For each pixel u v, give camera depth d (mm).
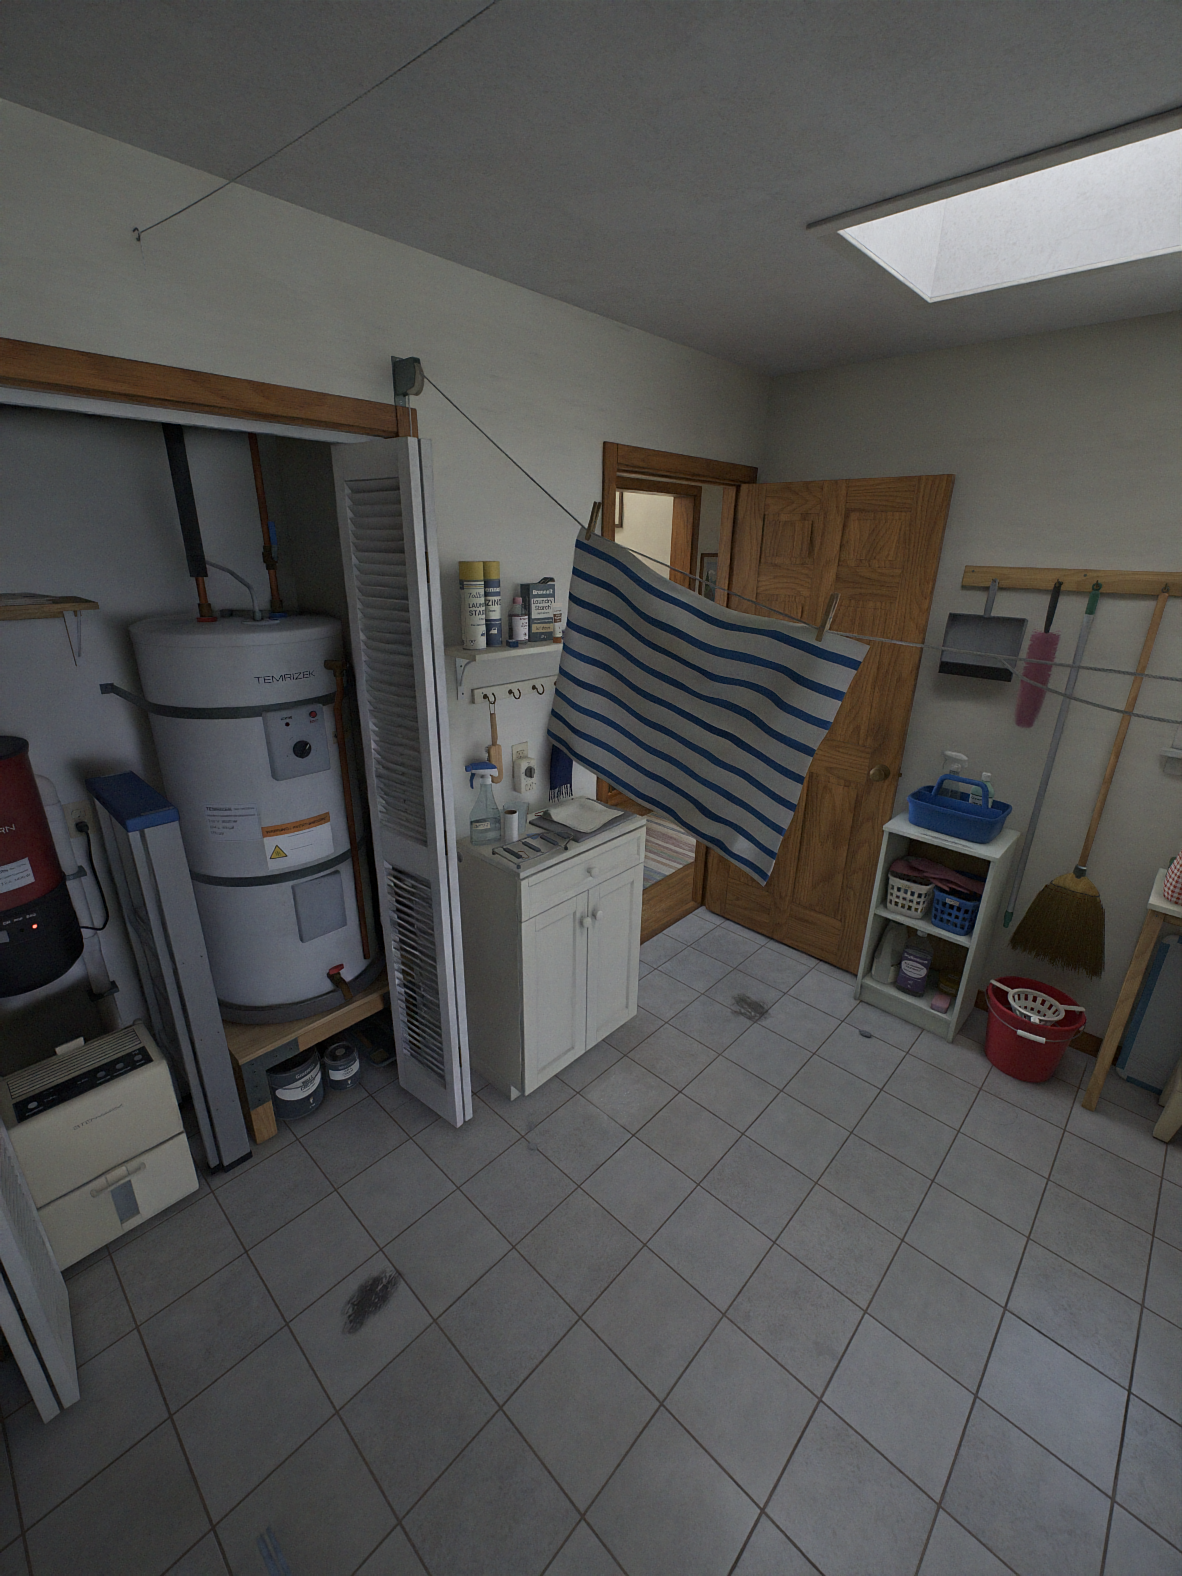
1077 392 2090
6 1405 1454
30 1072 1692
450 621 1908
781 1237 1835
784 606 2760
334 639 1977
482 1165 2031
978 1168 2049
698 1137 2140
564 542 2146
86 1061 1730
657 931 3265
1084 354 2057
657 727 1289
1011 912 2537
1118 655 2178
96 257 1184
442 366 1701
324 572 2219
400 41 923
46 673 1942
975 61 942
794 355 2416
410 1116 2200
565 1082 2349
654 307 1949
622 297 1873
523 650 1919
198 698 1773
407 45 930
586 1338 1595
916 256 1721
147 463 1991
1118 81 977
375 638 1737
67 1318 1564
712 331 2160
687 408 2413
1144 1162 2079
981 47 916
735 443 2671
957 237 1765
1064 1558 1260
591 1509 1313
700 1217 1886
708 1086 2341
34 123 1091
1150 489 2029
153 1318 1620
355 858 2150
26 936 1769
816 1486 1351
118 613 2031
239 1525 1284
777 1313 1654
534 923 2006
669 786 1299
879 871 2592
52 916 1831
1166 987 2274
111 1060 1737
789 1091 2326
